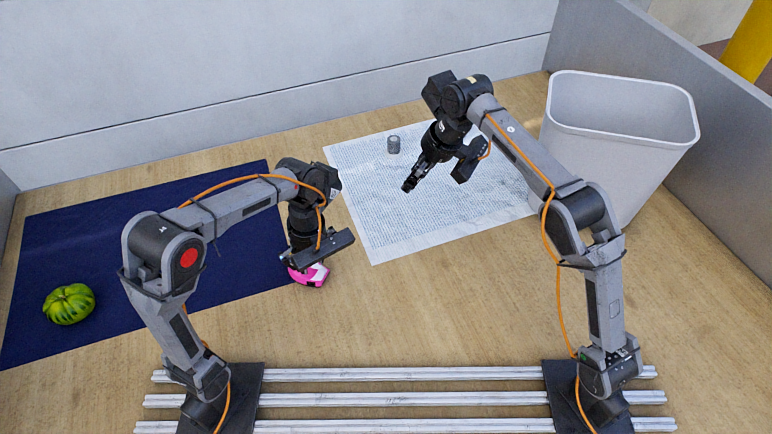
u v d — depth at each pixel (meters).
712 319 0.967
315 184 0.794
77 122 1.573
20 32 1.326
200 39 1.510
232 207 0.644
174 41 1.487
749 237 1.026
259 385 0.870
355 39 1.697
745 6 1.839
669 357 0.917
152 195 1.224
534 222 1.142
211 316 0.993
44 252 1.110
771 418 0.840
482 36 1.878
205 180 1.256
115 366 0.926
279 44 1.613
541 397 0.855
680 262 1.059
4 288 1.048
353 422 0.830
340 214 1.171
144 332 0.972
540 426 0.820
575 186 0.661
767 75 2.250
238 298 1.019
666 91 1.000
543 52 2.052
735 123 0.985
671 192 1.199
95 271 1.072
